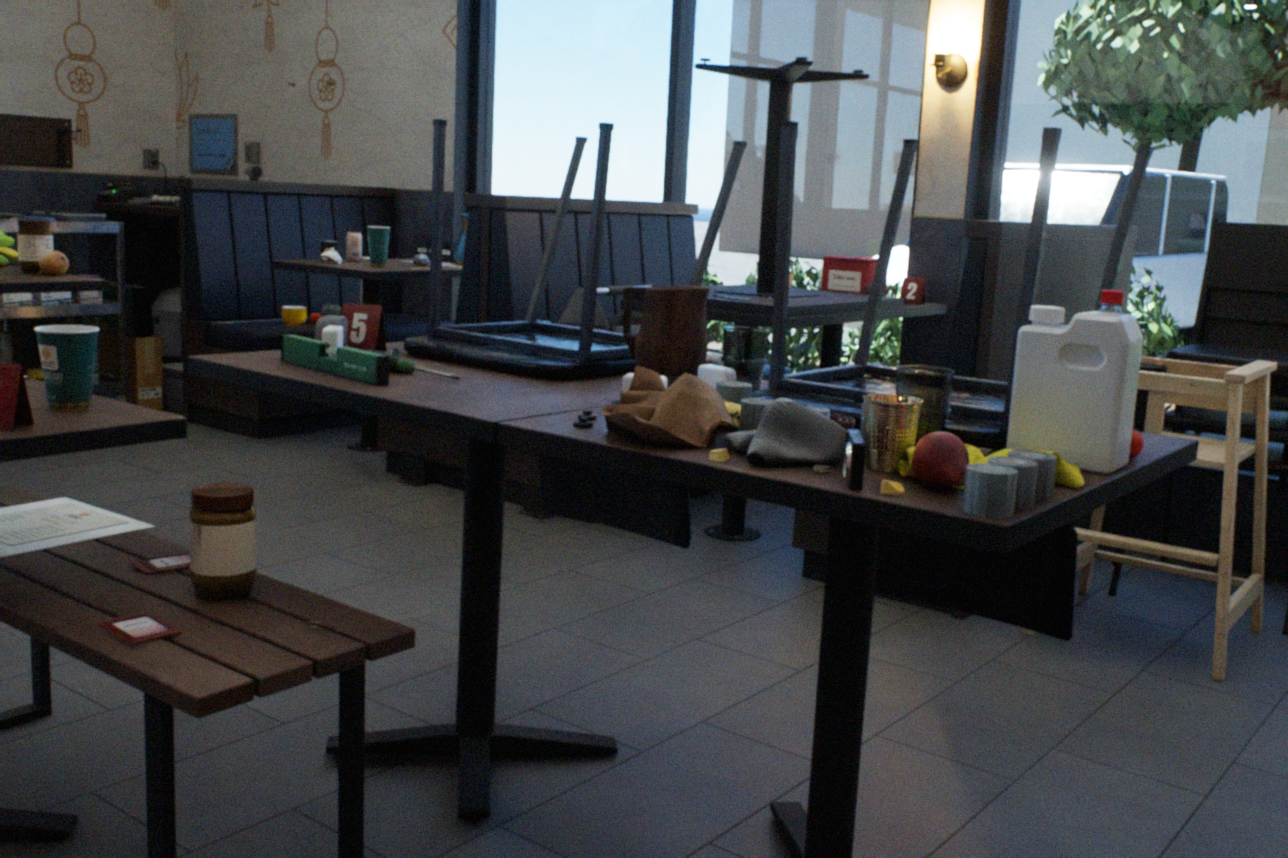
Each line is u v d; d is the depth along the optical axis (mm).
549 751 2455
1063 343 1652
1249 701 2937
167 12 7235
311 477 4690
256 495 4384
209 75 7127
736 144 2547
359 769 1932
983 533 1367
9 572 2006
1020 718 2771
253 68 6877
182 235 5464
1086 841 2239
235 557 1913
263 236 5676
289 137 6754
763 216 4080
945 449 1475
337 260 5068
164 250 7426
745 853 2139
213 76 7105
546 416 1867
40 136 6750
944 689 2918
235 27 6933
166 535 3846
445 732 2431
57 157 6838
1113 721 2780
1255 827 2322
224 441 5249
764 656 3072
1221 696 2960
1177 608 3619
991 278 3262
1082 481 1556
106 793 2236
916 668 3042
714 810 2284
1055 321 1681
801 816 2206
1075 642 3286
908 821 2279
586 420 1791
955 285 4529
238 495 1903
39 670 2517
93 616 1827
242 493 1918
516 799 2289
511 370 2281
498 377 2234
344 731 1929
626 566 3762
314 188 5874
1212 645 3315
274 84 6782
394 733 2438
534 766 2424
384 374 2064
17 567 2033
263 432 5348
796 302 3854
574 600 3424
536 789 2331
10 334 5464
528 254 4384
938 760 2539
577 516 2842
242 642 1754
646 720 2662
